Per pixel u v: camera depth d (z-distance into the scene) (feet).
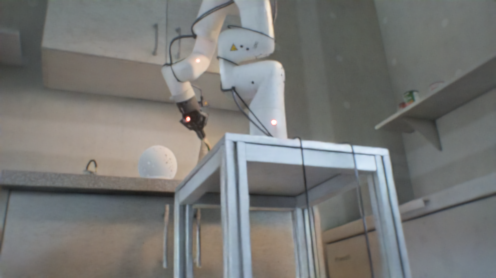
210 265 4.123
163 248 4.022
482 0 6.814
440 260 4.398
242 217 2.644
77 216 3.852
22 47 6.145
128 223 3.990
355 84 8.270
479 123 6.655
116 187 3.942
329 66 8.196
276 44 7.914
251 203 4.081
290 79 7.728
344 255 5.921
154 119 6.478
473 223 4.080
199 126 5.263
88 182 3.868
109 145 6.080
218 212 4.350
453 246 4.267
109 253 3.835
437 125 7.431
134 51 5.578
